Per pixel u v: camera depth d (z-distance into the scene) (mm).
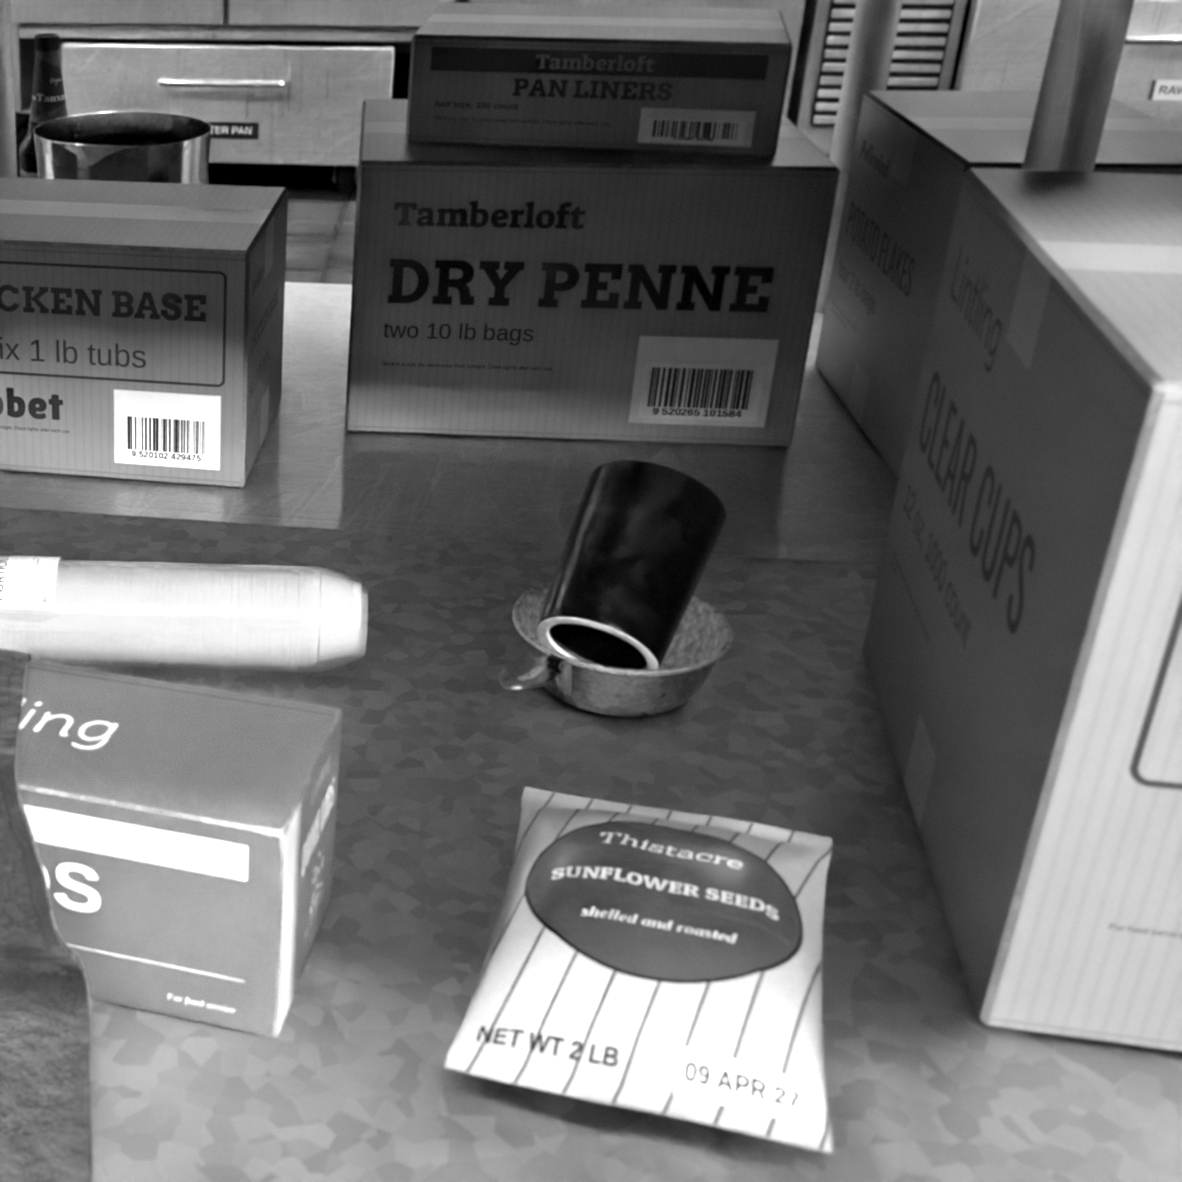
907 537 985
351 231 3027
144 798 745
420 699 1038
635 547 966
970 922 795
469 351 1495
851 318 1567
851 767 961
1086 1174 689
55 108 1863
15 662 847
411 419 1531
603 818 854
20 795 758
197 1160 706
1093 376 699
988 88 2906
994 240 864
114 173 1707
